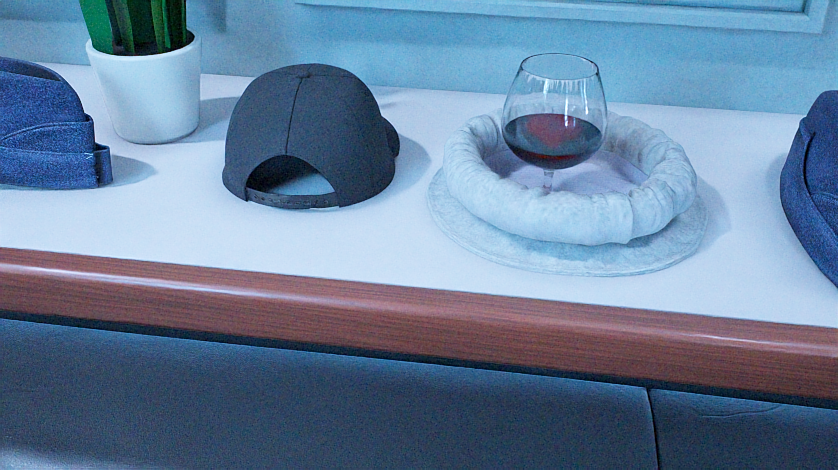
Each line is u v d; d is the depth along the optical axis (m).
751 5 1.051
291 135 0.852
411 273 0.785
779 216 0.884
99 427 0.681
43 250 0.812
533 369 0.758
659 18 1.052
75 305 0.790
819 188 0.809
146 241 0.826
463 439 0.670
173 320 0.782
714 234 0.851
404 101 1.134
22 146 0.888
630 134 0.917
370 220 0.866
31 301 0.796
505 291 0.762
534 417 0.691
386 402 0.705
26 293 0.792
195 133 1.039
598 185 0.926
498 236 0.826
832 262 0.775
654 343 0.714
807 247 0.813
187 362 0.749
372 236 0.839
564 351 0.733
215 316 0.772
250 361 0.753
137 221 0.858
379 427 0.681
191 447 0.663
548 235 0.778
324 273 0.783
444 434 0.675
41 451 0.660
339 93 0.883
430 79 1.167
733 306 0.747
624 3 1.068
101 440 0.669
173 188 0.919
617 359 0.729
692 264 0.804
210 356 0.759
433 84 1.170
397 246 0.824
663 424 0.689
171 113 0.994
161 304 0.774
